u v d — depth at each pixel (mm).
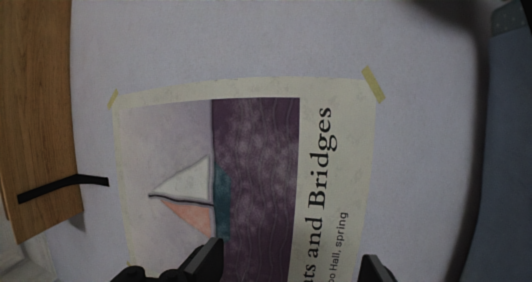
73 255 836
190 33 418
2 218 798
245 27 376
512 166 126
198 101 441
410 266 330
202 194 482
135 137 526
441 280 298
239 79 401
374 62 300
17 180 438
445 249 288
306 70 352
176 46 436
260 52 376
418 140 290
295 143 386
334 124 352
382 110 311
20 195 445
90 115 587
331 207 380
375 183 340
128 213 592
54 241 921
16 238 427
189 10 408
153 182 530
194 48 422
